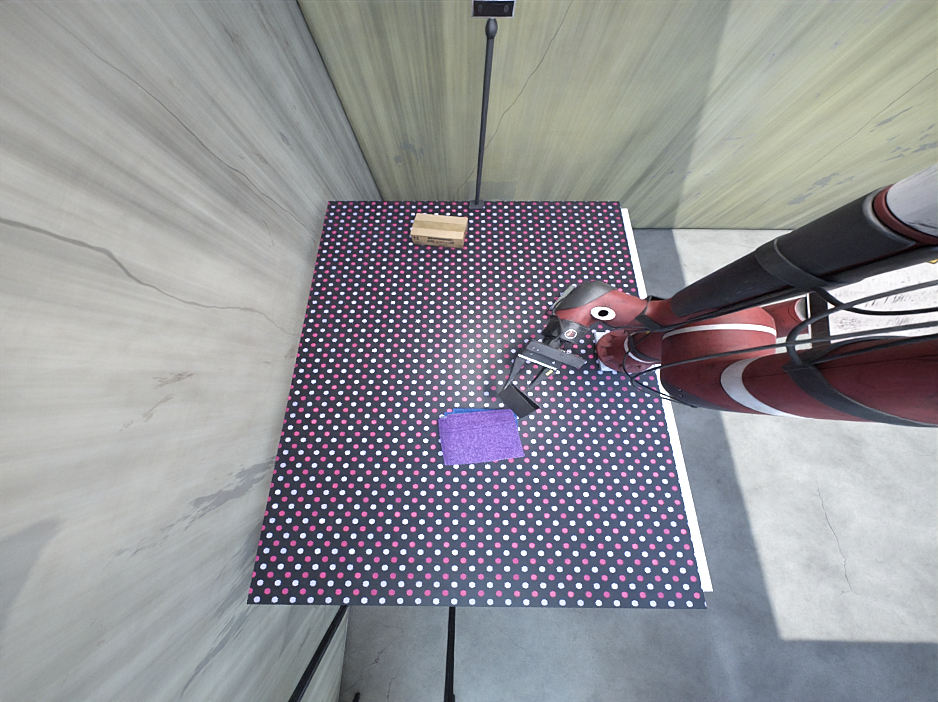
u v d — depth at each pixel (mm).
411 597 558
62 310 321
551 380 695
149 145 406
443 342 728
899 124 1068
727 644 1144
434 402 680
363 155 1250
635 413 669
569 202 873
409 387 692
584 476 627
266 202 647
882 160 1238
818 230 187
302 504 611
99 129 350
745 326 328
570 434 655
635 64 879
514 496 614
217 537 533
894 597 1191
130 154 383
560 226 844
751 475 1342
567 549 583
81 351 338
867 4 735
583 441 650
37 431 304
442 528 596
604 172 1327
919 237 152
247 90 585
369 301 767
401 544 587
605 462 635
